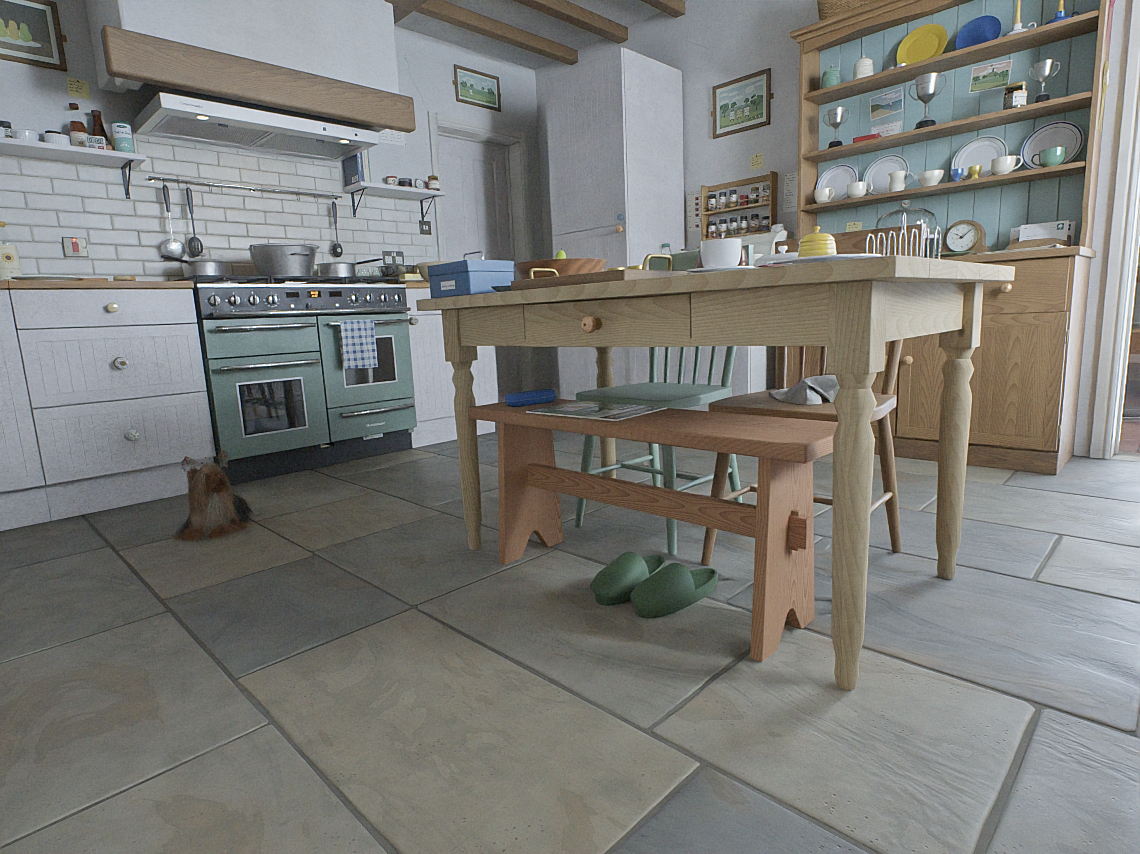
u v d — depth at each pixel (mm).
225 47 2738
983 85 2765
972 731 1031
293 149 3389
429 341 3535
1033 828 838
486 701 1173
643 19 3927
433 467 3085
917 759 974
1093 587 1514
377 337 3271
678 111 3791
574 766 993
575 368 3998
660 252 3786
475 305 1645
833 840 834
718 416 1464
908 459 2816
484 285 1708
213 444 2801
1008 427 2541
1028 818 855
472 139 4458
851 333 1037
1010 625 1357
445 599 1611
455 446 3577
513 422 1678
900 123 3009
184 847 871
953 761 966
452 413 3685
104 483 2574
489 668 1283
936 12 2847
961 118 2841
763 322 1155
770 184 3452
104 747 1091
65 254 2833
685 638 1365
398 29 3873
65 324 2403
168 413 2669
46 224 2784
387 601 1615
